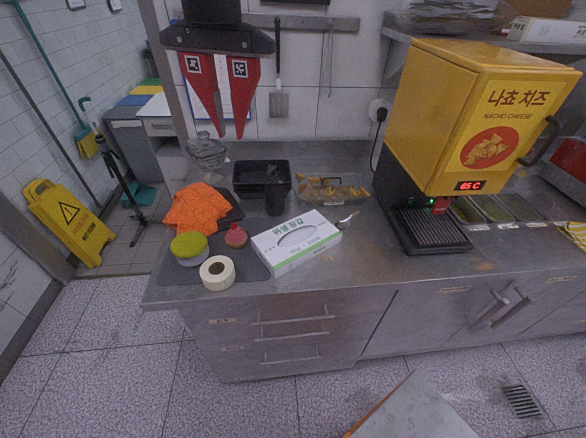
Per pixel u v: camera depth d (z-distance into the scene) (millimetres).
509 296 900
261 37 275
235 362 1011
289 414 1188
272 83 954
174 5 770
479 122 520
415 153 690
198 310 704
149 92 2460
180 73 895
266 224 835
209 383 1264
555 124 514
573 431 1186
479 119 516
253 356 990
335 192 963
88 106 1918
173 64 874
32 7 1476
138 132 2102
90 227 1713
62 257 1592
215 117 348
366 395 1259
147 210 2167
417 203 862
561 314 1103
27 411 1145
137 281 1664
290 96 993
